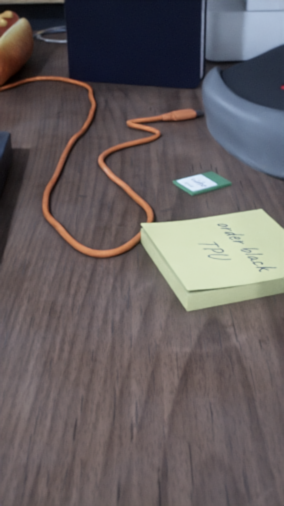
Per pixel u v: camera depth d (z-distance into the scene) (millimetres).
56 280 380
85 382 306
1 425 284
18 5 989
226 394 298
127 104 644
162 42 669
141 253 404
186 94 668
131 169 512
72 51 699
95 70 701
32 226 436
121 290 370
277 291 364
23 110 634
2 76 675
